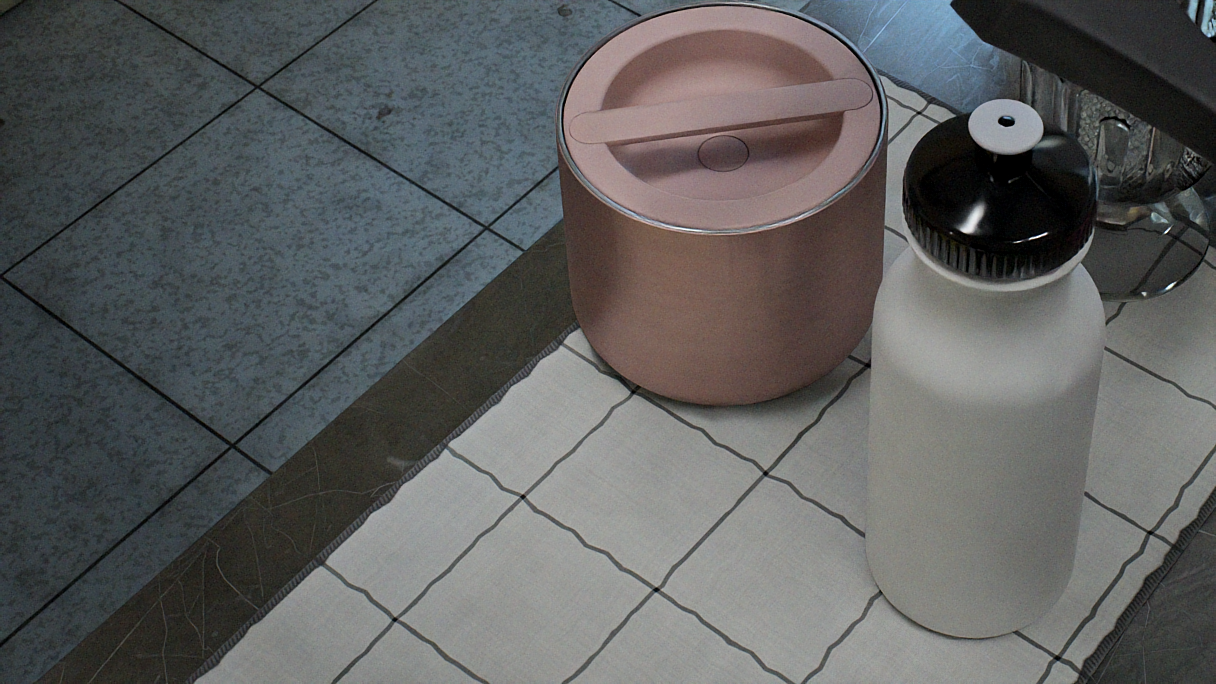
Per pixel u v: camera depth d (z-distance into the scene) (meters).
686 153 0.806
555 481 0.790
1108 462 0.799
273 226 1.977
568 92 0.804
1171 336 0.843
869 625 0.747
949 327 0.662
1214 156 0.530
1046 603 0.742
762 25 0.827
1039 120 0.637
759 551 0.769
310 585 0.757
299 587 0.756
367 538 0.771
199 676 0.730
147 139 2.058
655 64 0.824
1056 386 0.665
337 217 1.986
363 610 0.750
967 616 0.731
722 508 0.782
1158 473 0.795
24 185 2.012
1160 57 0.520
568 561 0.765
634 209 0.756
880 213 0.802
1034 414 0.666
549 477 0.792
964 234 0.631
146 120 2.077
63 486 1.763
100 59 2.140
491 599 0.753
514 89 2.113
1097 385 0.691
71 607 1.680
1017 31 0.523
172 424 1.811
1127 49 0.518
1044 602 0.740
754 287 0.766
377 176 2.025
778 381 0.802
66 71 2.127
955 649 0.740
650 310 0.780
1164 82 0.519
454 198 2.005
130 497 1.756
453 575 0.760
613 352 0.810
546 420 0.811
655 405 0.816
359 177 2.024
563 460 0.797
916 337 0.668
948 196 0.639
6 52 2.146
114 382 1.843
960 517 0.698
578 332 0.842
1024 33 0.523
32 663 1.643
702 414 0.813
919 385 0.668
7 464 1.779
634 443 0.803
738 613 0.750
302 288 1.922
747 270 0.760
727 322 0.776
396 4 2.204
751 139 0.812
